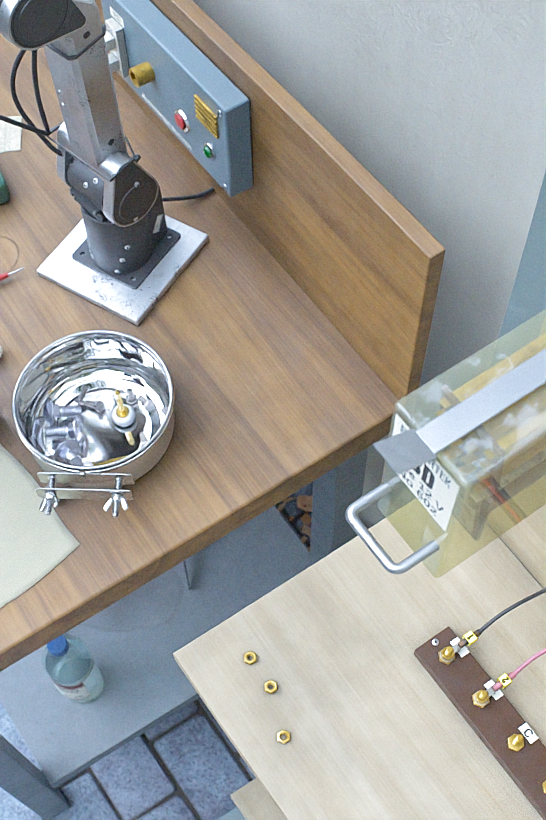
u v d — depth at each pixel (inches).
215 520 41.49
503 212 38.68
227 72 41.35
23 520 41.52
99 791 66.44
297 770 32.81
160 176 50.36
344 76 43.35
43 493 40.00
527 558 35.56
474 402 19.23
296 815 32.09
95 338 43.06
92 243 45.61
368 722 33.54
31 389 42.88
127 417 43.21
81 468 39.73
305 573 36.14
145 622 64.74
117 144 40.79
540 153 34.84
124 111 52.63
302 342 45.50
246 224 48.47
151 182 42.71
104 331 42.76
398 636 34.96
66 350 43.19
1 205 49.71
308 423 43.54
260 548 67.06
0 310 46.65
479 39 34.29
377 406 43.87
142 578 41.32
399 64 39.31
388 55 39.62
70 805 65.96
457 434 18.91
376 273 39.49
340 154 37.71
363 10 39.36
